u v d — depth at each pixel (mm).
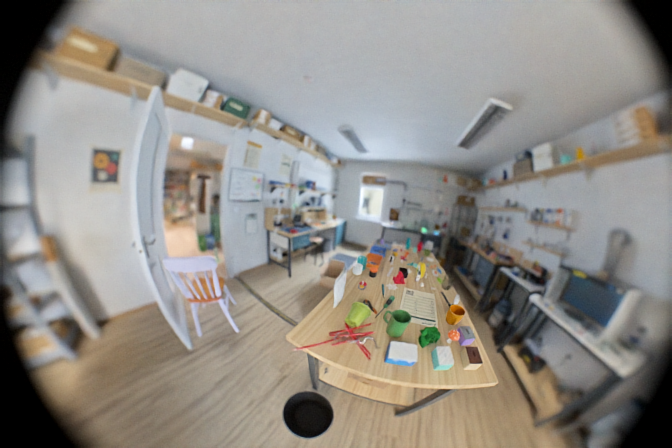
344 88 1086
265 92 1029
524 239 879
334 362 265
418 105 1128
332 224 3215
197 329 471
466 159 2005
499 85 322
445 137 1600
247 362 503
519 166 856
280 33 321
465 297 1596
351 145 2735
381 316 501
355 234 4231
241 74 622
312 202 3201
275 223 2181
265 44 382
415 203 3599
